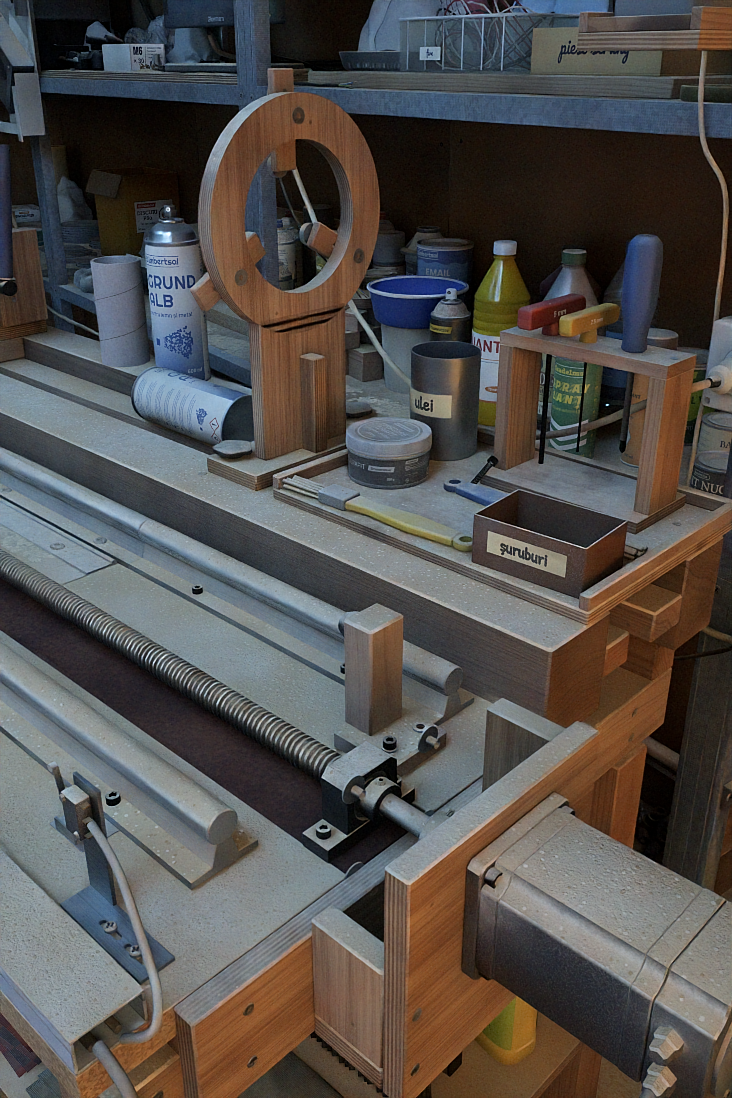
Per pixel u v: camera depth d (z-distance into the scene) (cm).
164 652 80.6
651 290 86.2
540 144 167.2
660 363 86.0
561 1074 119.6
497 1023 109.4
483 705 81.1
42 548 107.0
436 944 55.6
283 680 84.5
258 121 92.0
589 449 138.0
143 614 94.5
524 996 55.4
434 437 106.1
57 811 70.0
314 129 96.9
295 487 99.6
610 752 97.0
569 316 89.1
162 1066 61.8
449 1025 60.0
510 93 123.8
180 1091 63.6
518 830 57.4
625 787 100.9
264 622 91.7
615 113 103.6
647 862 55.2
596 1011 51.7
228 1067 58.1
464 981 59.7
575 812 64.0
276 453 106.3
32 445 123.6
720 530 92.1
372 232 106.7
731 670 110.3
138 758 67.9
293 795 71.5
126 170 281.6
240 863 65.4
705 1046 47.2
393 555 89.7
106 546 106.2
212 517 101.1
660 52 108.2
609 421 99.1
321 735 77.6
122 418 137.8
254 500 100.9
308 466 102.2
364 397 165.7
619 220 158.2
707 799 118.0
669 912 52.0
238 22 154.7
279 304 100.4
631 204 155.6
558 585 80.7
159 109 270.0
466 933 57.2
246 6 151.9
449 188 187.5
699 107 94.8
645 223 154.5
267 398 103.0
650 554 83.9
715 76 109.2
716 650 107.9
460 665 82.7
